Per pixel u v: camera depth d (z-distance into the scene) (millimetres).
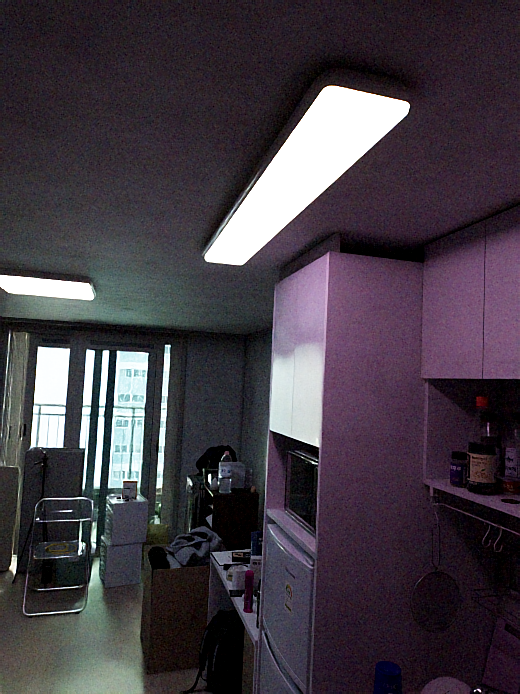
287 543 1827
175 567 3329
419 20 676
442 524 1679
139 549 4440
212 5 667
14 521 4692
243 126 980
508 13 656
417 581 1643
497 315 1351
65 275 2545
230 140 1040
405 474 1650
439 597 1662
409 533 1644
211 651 2784
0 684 2907
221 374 5392
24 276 2479
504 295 1330
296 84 834
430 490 1620
